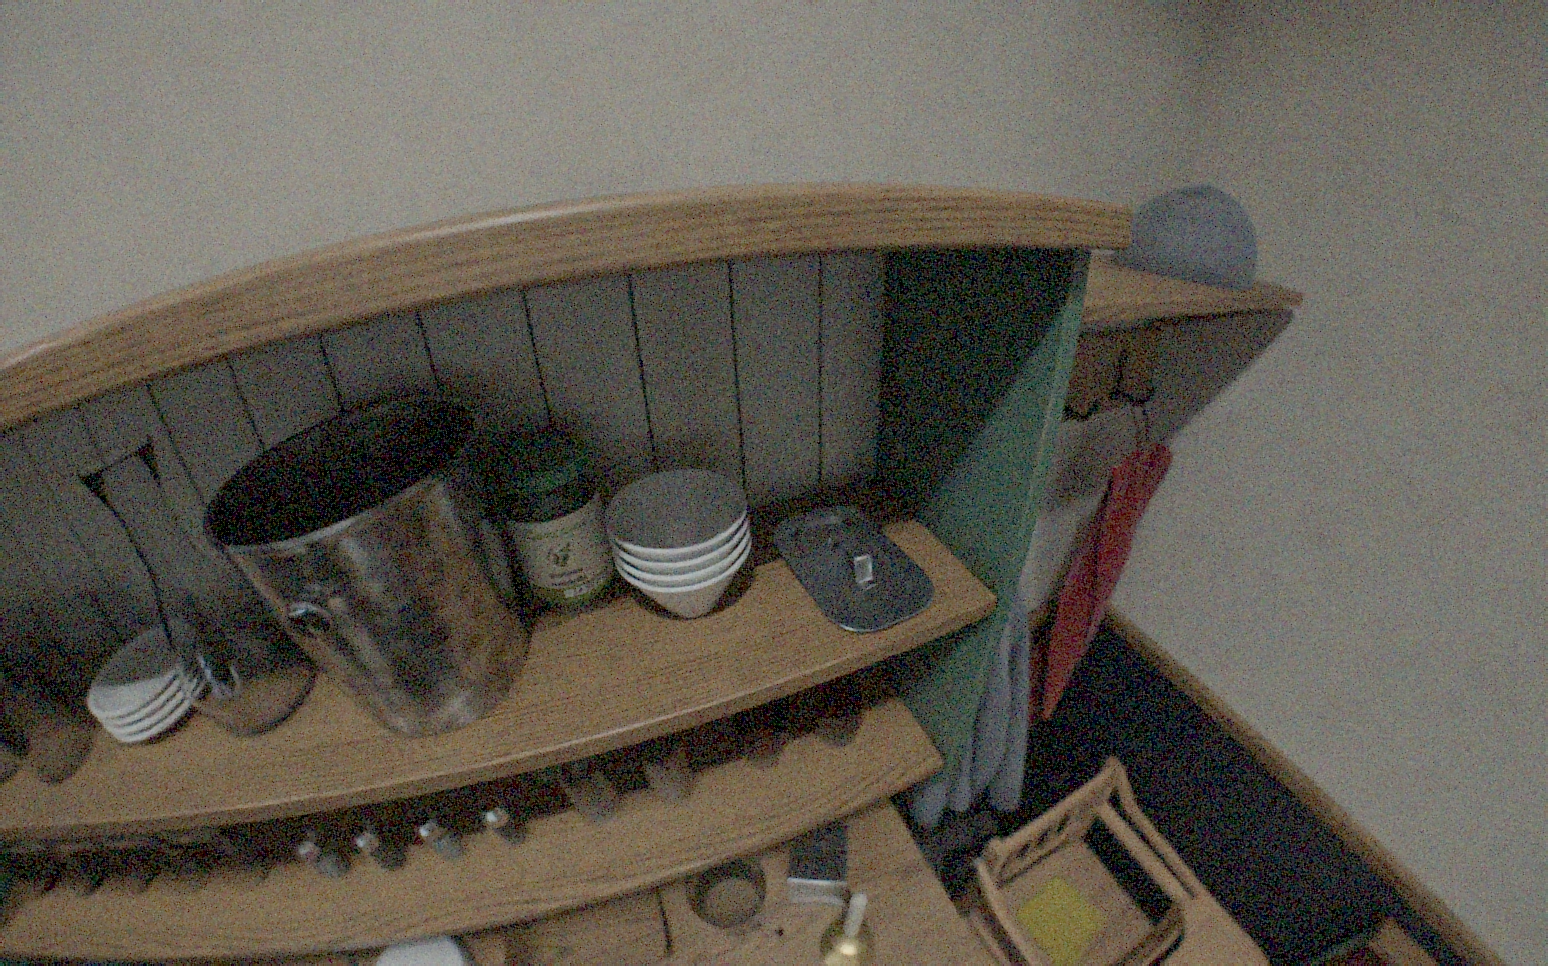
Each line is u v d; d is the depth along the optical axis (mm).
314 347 338
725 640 418
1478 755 371
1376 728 522
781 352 514
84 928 232
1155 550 923
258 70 255
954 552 505
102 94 193
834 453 596
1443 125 337
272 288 138
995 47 486
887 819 850
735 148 447
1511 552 352
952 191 231
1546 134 233
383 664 270
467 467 300
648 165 426
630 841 508
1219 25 552
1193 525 834
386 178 341
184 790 234
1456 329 391
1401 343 462
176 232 272
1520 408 331
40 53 145
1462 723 399
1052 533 949
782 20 404
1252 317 662
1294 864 624
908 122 495
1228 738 776
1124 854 1039
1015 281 358
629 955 631
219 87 244
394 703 290
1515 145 269
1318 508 611
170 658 294
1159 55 565
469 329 389
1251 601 736
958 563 494
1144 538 945
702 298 459
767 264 468
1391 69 368
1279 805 667
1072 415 721
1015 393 385
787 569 494
